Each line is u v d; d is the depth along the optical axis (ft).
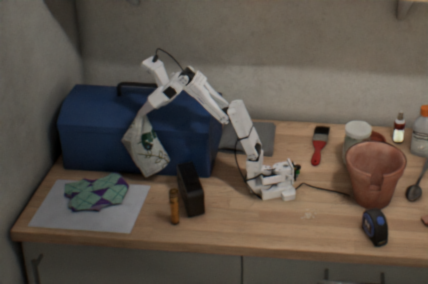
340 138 6.152
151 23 6.075
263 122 6.328
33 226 4.981
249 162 5.194
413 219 5.185
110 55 6.232
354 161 5.374
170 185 5.466
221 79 6.268
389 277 5.038
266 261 5.043
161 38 6.131
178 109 5.493
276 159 5.830
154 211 5.176
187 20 6.043
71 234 4.923
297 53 6.114
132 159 5.526
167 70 6.262
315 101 6.306
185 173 5.242
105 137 5.453
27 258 5.167
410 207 5.312
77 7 6.053
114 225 5.018
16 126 5.014
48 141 5.604
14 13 4.891
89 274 5.198
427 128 5.803
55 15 5.613
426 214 5.242
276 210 5.230
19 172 5.103
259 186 5.331
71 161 5.570
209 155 5.486
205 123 5.424
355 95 6.256
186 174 5.224
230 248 4.883
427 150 5.890
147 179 5.527
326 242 4.929
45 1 5.405
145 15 6.046
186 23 6.055
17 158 5.058
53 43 5.602
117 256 5.107
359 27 5.974
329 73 6.178
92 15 6.076
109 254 5.104
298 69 6.179
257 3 5.937
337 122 6.385
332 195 5.415
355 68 6.142
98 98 5.592
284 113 6.379
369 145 5.435
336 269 5.036
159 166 5.376
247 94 6.317
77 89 5.714
